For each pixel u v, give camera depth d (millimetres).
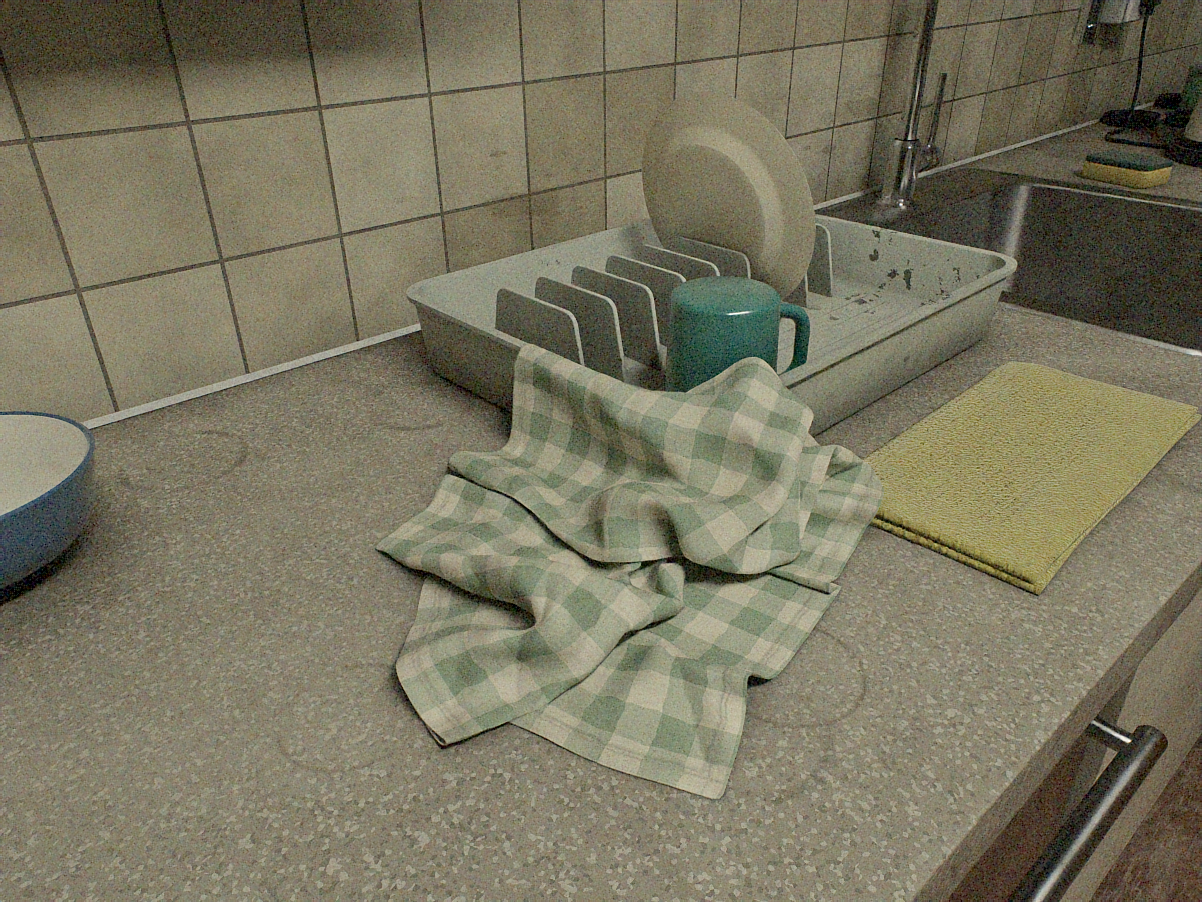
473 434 647
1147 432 615
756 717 407
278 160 685
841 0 1069
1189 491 569
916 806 364
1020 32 1385
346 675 433
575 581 427
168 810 368
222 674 435
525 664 415
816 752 389
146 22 596
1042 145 1524
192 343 691
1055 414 644
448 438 642
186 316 680
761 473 497
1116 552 514
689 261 756
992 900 748
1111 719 784
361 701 418
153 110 617
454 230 815
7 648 454
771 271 769
